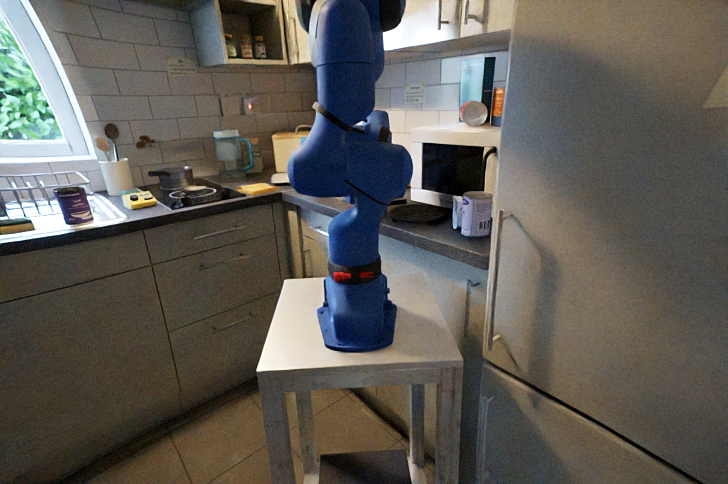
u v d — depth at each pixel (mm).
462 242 1050
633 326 725
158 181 1951
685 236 641
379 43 916
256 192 1660
